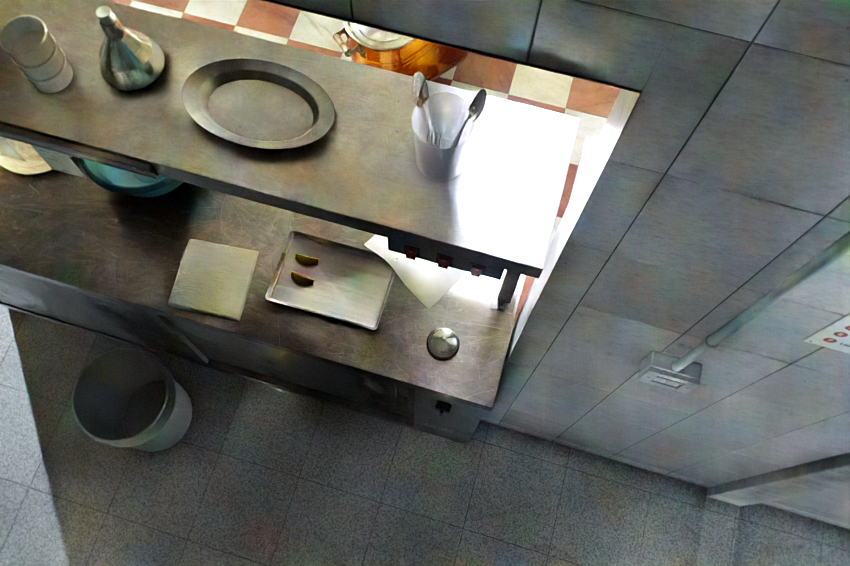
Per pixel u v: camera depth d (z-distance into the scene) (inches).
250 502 101.26
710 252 42.18
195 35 57.80
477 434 104.41
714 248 41.63
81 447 103.86
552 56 30.98
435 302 73.83
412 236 52.36
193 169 53.69
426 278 74.72
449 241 51.71
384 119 55.16
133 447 98.12
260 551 99.08
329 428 104.72
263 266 75.22
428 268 75.10
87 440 104.20
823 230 36.82
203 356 99.07
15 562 98.58
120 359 96.73
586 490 101.77
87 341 109.22
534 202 52.76
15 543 99.41
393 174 53.56
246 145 53.04
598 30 28.85
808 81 28.02
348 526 100.16
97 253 75.72
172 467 102.90
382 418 99.28
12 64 56.90
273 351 84.96
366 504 101.14
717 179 35.54
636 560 98.63
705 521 100.37
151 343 99.03
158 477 102.44
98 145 54.39
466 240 51.73
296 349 72.17
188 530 100.01
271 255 75.64
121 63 53.46
